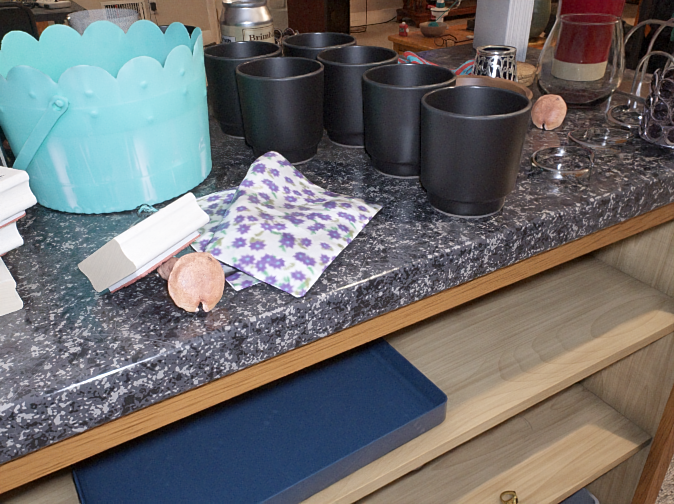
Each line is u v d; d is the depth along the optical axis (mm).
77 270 430
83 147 469
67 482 626
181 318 378
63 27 577
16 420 320
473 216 487
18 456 331
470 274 470
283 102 547
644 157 593
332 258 426
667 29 2223
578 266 968
